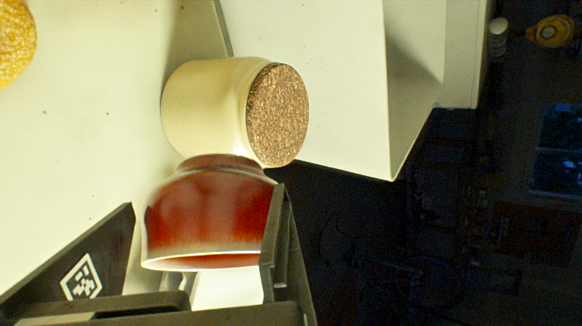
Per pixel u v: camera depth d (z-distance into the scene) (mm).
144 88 348
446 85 1211
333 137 695
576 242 3914
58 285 119
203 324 80
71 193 300
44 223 284
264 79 317
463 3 1059
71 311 98
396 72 1123
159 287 395
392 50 1092
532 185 3816
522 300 4705
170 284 350
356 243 3225
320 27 587
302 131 388
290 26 620
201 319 82
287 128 360
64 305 101
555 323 4404
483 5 1036
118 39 319
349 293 3216
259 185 170
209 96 326
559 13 2965
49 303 103
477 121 3735
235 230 156
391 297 4691
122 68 326
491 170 3808
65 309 99
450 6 1081
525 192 3980
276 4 613
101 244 145
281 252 124
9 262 266
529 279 4479
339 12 555
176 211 157
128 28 326
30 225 276
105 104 316
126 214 167
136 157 350
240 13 668
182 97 346
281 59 669
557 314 4498
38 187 277
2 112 251
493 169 3790
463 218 3815
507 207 4100
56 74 279
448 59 1164
